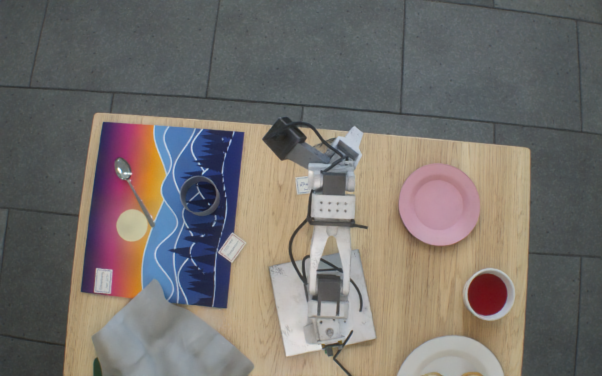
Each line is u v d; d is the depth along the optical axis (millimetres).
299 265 1047
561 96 1930
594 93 1934
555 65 1950
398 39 1958
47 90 1918
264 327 1041
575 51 1961
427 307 1050
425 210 1075
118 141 1094
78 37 1953
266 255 1064
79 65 1934
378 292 1054
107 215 1069
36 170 1870
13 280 1806
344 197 773
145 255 1057
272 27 1961
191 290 1047
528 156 1100
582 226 1853
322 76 1932
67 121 1900
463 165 1096
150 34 1955
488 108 1919
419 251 1067
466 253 1067
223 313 1045
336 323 958
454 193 1081
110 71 1931
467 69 1942
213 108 1911
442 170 1079
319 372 1028
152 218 1067
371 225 1075
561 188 1874
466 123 1909
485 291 1033
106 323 1039
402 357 1034
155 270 1052
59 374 1756
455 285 1057
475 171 1094
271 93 1921
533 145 1899
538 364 1774
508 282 1022
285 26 1962
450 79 1935
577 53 1960
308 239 1069
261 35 1956
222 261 1057
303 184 1085
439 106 1919
